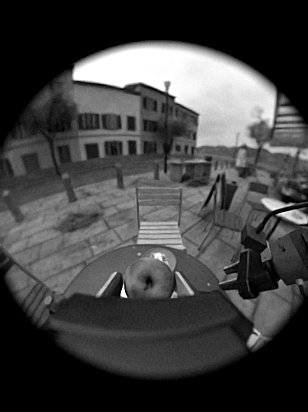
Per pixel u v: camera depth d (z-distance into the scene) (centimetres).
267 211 136.2
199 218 198.1
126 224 180.3
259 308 63.3
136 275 9.9
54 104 421.9
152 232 99.6
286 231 152.5
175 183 398.2
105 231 162.5
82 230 161.0
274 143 654.8
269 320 51.9
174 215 206.7
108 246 136.3
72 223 176.0
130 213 211.2
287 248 11.3
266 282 12.7
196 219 195.3
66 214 202.8
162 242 88.8
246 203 263.0
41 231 148.3
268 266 13.5
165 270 10.7
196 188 354.1
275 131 419.2
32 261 95.3
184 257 44.6
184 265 41.1
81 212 211.5
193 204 248.6
